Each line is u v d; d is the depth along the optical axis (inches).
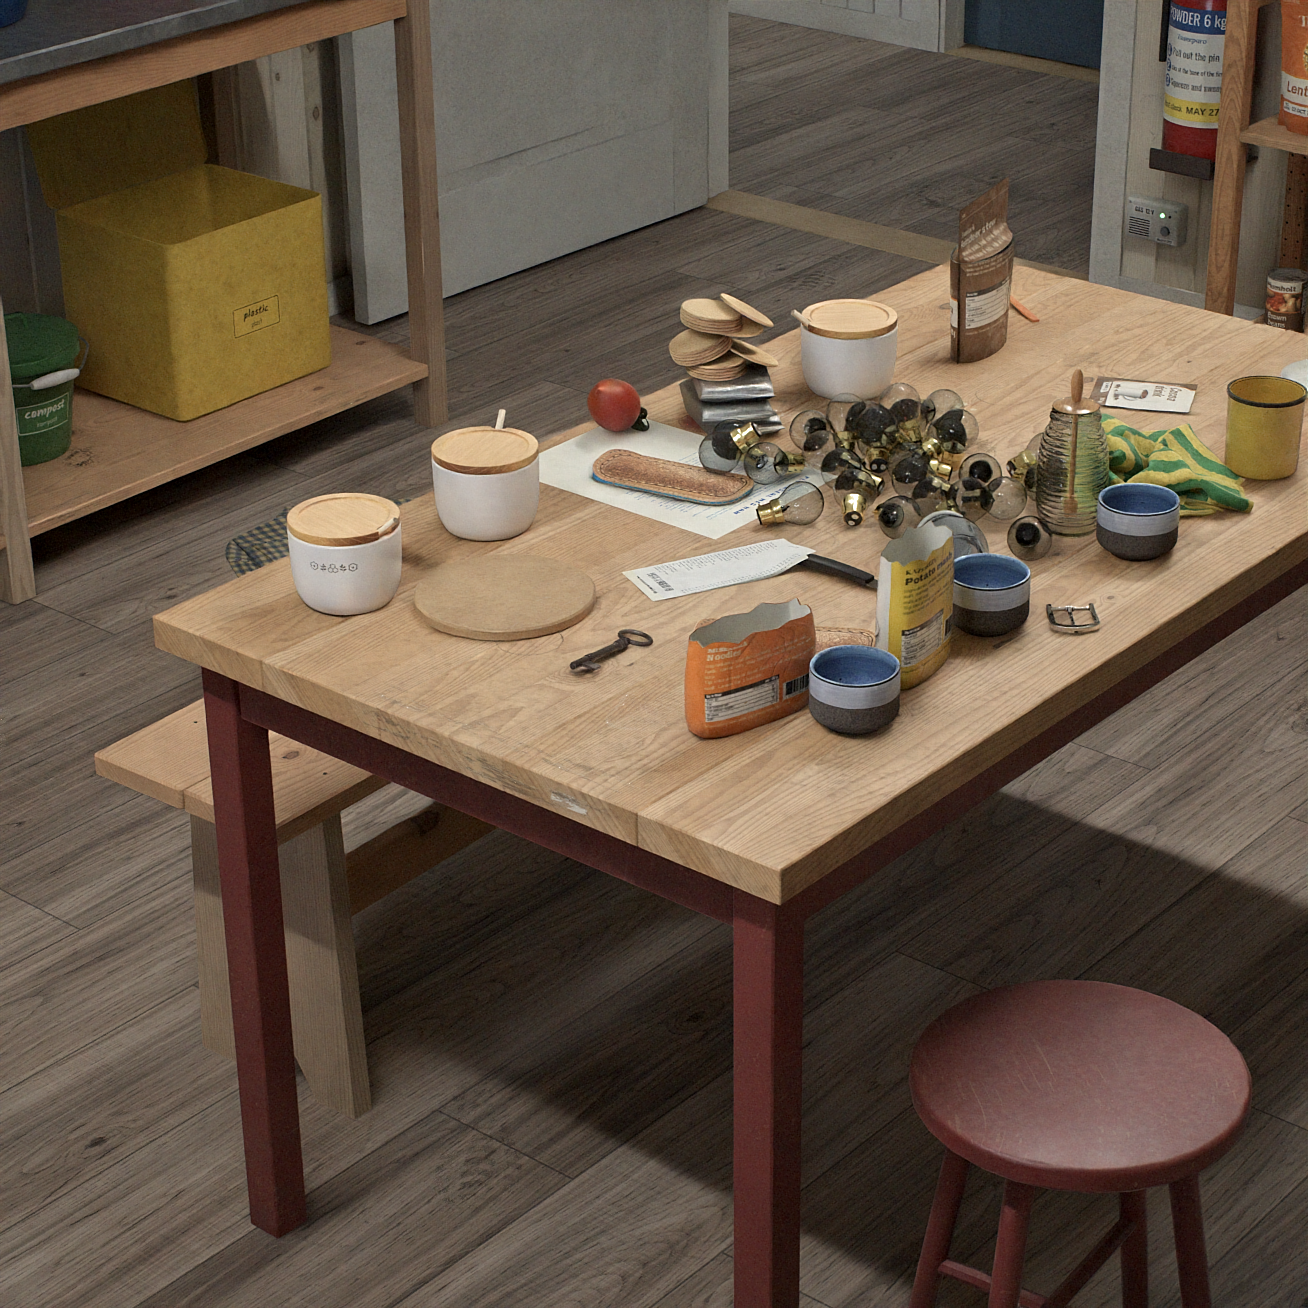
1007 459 126.94
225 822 117.71
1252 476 124.43
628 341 223.88
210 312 195.67
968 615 110.58
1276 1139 131.70
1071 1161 100.87
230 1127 133.46
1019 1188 103.31
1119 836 155.99
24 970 145.48
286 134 221.02
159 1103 135.20
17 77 170.65
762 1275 105.87
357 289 226.06
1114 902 150.01
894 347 132.86
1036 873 152.68
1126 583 115.56
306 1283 123.43
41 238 205.78
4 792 161.74
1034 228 246.95
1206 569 116.64
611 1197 128.47
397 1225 126.88
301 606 114.57
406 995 143.05
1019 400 133.08
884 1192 128.56
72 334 190.23
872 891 151.26
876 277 236.34
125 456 192.07
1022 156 265.27
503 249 235.38
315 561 112.40
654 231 247.43
